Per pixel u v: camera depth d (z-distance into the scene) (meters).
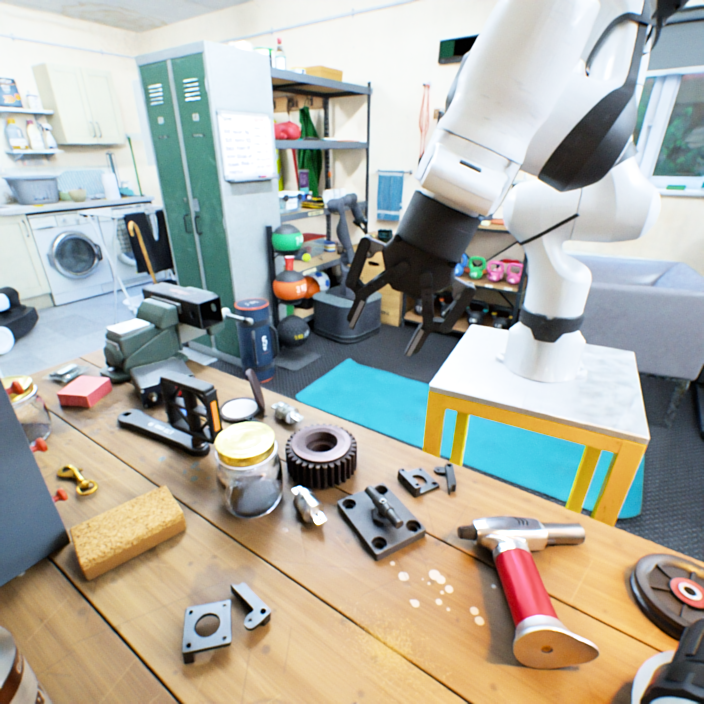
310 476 0.546
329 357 2.960
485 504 0.533
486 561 0.459
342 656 0.374
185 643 0.368
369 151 3.457
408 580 0.440
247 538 0.490
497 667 0.365
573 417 0.754
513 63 0.329
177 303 0.877
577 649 0.349
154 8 3.764
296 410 0.696
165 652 0.378
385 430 2.164
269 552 0.473
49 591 0.433
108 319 3.698
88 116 4.057
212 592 0.430
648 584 0.412
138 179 4.831
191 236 2.605
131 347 0.831
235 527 0.505
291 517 0.518
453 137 0.365
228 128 2.213
